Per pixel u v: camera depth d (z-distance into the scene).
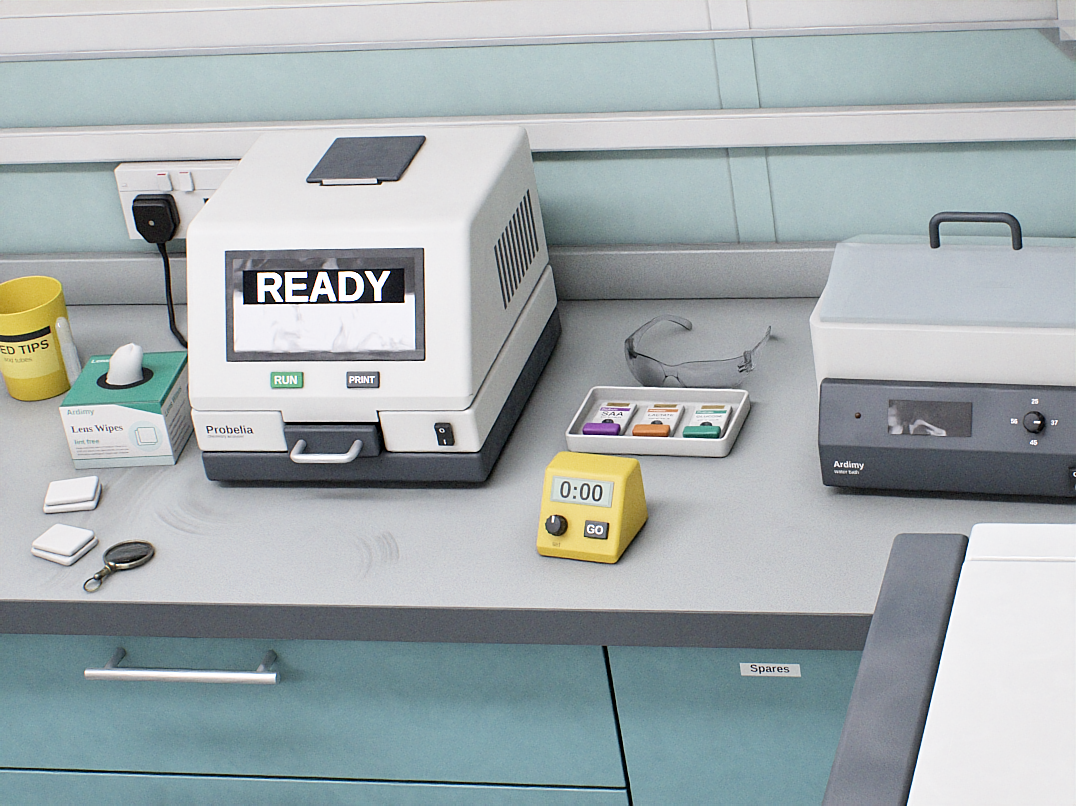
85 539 2.786
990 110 2.924
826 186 3.026
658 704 2.680
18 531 2.844
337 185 2.851
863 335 2.658
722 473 2.776
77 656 2.800
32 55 3.147
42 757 2.877
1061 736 1.418
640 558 2.659
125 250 3.252
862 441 2.671
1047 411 2.620
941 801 1.384
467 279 2.747
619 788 2.746
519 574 2.660
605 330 3.069
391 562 2.706
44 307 3.041
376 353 2.765
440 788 2.787
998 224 3.006
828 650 2.608
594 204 3.095
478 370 2.771
